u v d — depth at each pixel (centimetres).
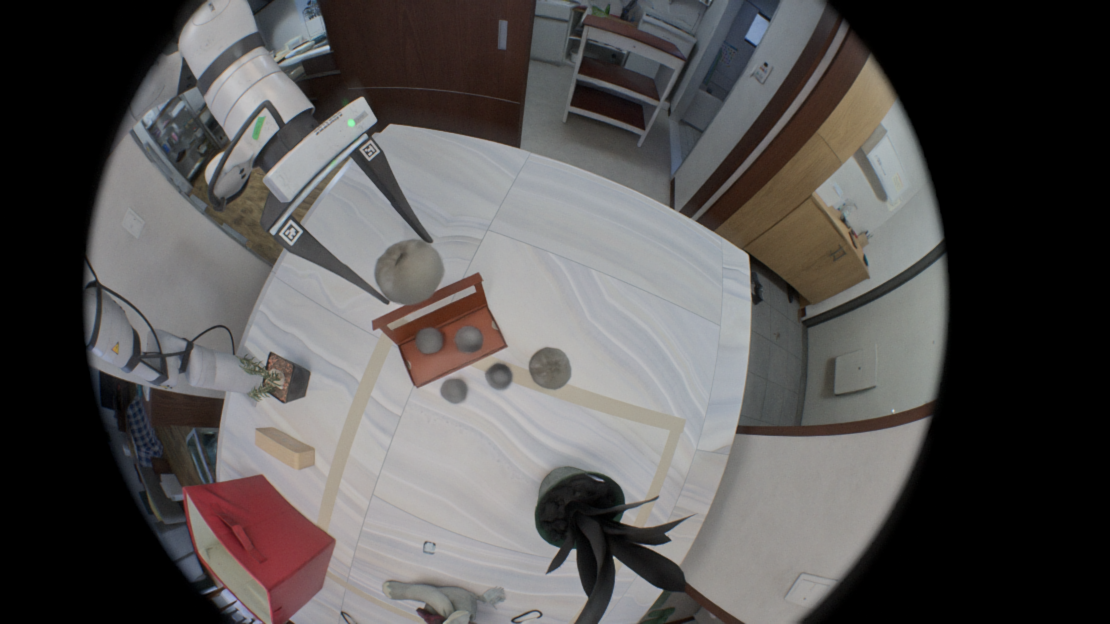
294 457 34.2
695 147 136.9
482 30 66.2
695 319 56.7
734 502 37.8
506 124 111.0
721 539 33.0
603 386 50.6
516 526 40.1
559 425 47.7
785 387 124.5
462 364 48.1
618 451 46.3
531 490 43.1
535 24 180.4
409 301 26.2
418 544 36.8
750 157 72.1
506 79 87.1
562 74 220.3
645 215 65.5
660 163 178.9
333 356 48.5
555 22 172.2
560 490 34.4
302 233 17.0
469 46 74.4
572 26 181.7
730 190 89.9
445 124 121.1
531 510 41.6
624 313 55.9
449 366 48.7
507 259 58.2
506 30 64.6
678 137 197.2
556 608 31.4
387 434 44.6
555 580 35.1
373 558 33.6
